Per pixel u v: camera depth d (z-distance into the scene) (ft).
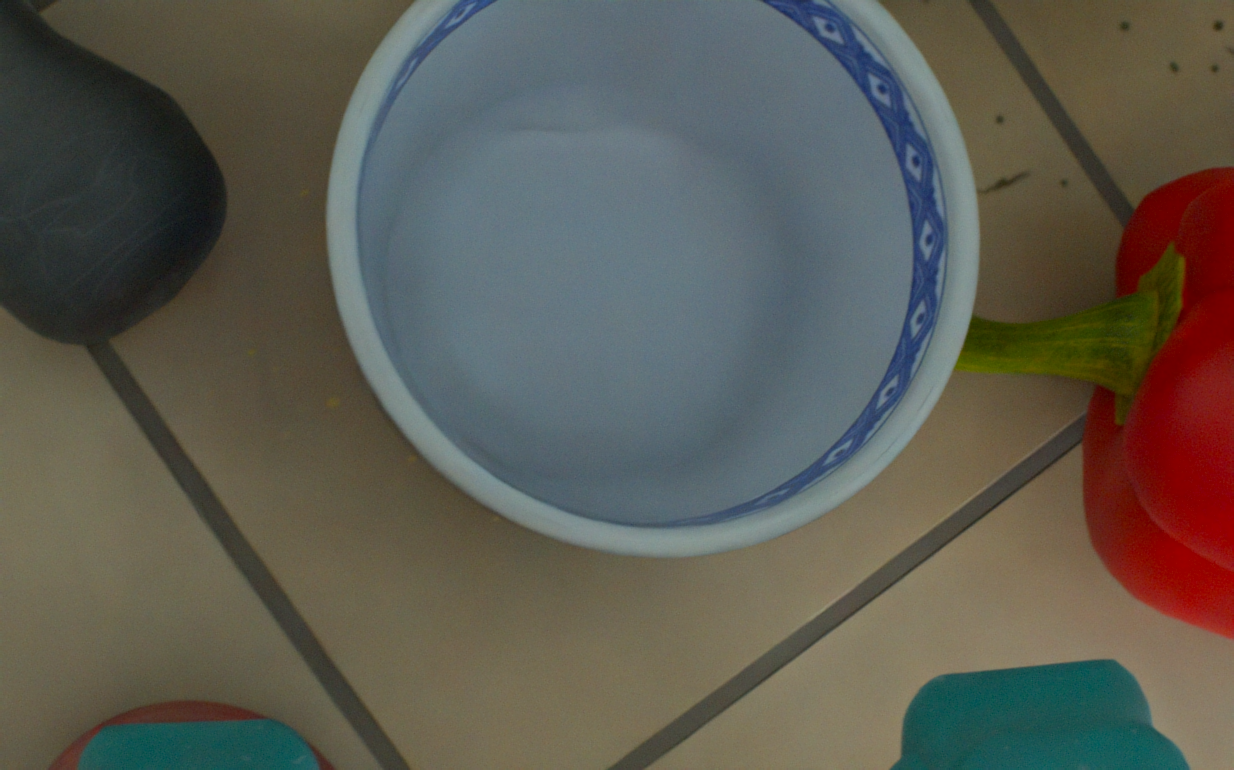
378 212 1.030
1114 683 0.431
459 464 0.901
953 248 0.954
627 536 0.911
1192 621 1.086
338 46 1.133
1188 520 0.991
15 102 0.984
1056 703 0.423
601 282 1.125
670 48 1.064
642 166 1.135
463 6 0.942
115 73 1.014
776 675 1.147
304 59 1.129
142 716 0.976
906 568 1.165
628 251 1.129
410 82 0.966
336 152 0.905
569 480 1.092
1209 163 1.220
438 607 1.117
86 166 0.976
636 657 1.134
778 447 1.034
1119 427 1.112
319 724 1.100
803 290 1.102
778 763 1.143
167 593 1.092
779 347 1.113
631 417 1.122
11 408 1.085
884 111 0.990
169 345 1.103
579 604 1.131
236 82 1.121
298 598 1.104
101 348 1.096
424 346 1.100
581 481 1.093
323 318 1.119
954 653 1.166
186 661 1.091
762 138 1.093
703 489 1.032
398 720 1.108
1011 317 1.189
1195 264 1.043
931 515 1.170
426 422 0.901
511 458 1.095
